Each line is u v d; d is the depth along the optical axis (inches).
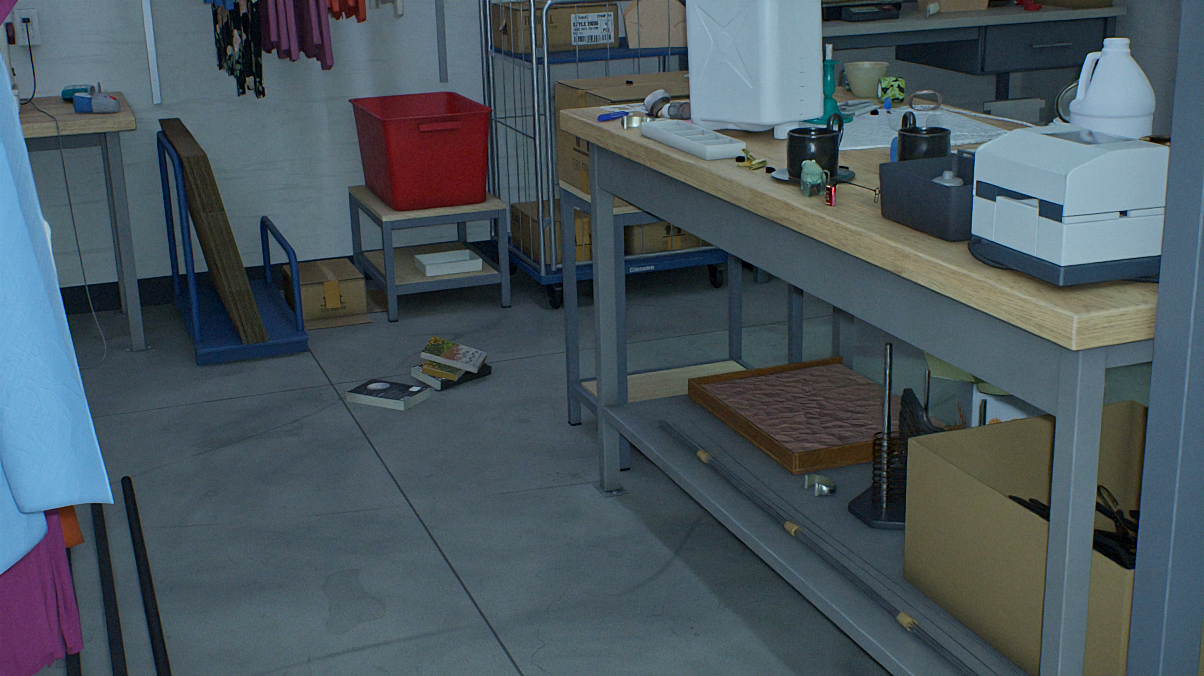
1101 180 71.03
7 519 49.98
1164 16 215.67
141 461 152.74
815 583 103.11
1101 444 106.15
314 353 186.06
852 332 146.03
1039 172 72.39
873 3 211.71
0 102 44.39
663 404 138.66
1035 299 71.43
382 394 167.27
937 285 79.17
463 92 217.00
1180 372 68.38
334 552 130.67
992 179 76.23
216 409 167.23
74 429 47.35
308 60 208.18
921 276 80.53
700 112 118.20
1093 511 74.76
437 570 126.68
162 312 206.02
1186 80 65.62
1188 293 67.23
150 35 199.44
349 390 168.83
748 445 128.17
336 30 208.41
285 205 212.44
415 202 196.27
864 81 133.98
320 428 160.44
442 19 212.36
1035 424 103.61
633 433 131.92
